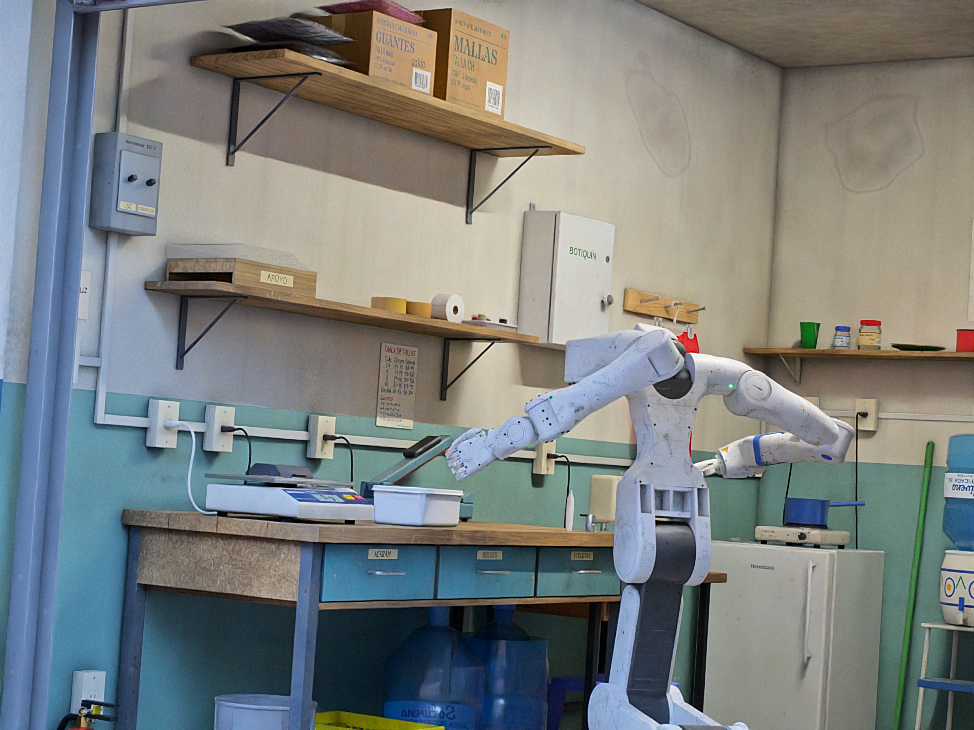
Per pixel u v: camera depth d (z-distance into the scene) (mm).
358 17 5106
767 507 7442
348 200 5425
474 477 5943
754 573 6875
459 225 5852
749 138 7341
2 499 4443
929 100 7216
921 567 7087
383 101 5216
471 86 5417
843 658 6844
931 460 7074
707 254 7097
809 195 7451
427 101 5204
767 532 6959
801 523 6971
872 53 7191
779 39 7066
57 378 4466
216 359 5007
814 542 6859
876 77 7339
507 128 5510
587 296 6191
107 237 4690
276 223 5183
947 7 6458
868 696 7023
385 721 5118
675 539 4889
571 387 4711
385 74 5118
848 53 7216
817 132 7454
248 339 5104
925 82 7230
